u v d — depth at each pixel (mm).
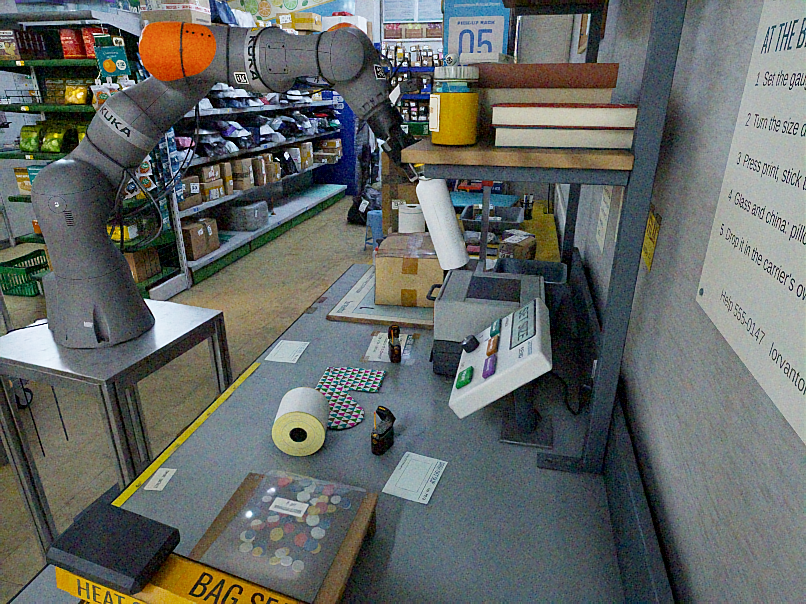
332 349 1257
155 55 1122
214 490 818
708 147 604
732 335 481
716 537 487
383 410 881
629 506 661
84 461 2187
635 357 863
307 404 883
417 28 7529
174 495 808
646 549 579
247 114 5583
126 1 6867
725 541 467
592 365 1054
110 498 1645
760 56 475
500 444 924
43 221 1205
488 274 1225
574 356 1225
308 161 6129
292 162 5615
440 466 867
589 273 1504
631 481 679
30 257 4159
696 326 590
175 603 466
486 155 699
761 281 433
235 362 2972
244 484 736
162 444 2292
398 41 7259
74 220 1211
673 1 599
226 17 4259
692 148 662
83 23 3490
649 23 990
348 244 5191
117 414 1224
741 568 433
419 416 1002
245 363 2962
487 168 717
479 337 1009
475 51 3291
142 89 1224
